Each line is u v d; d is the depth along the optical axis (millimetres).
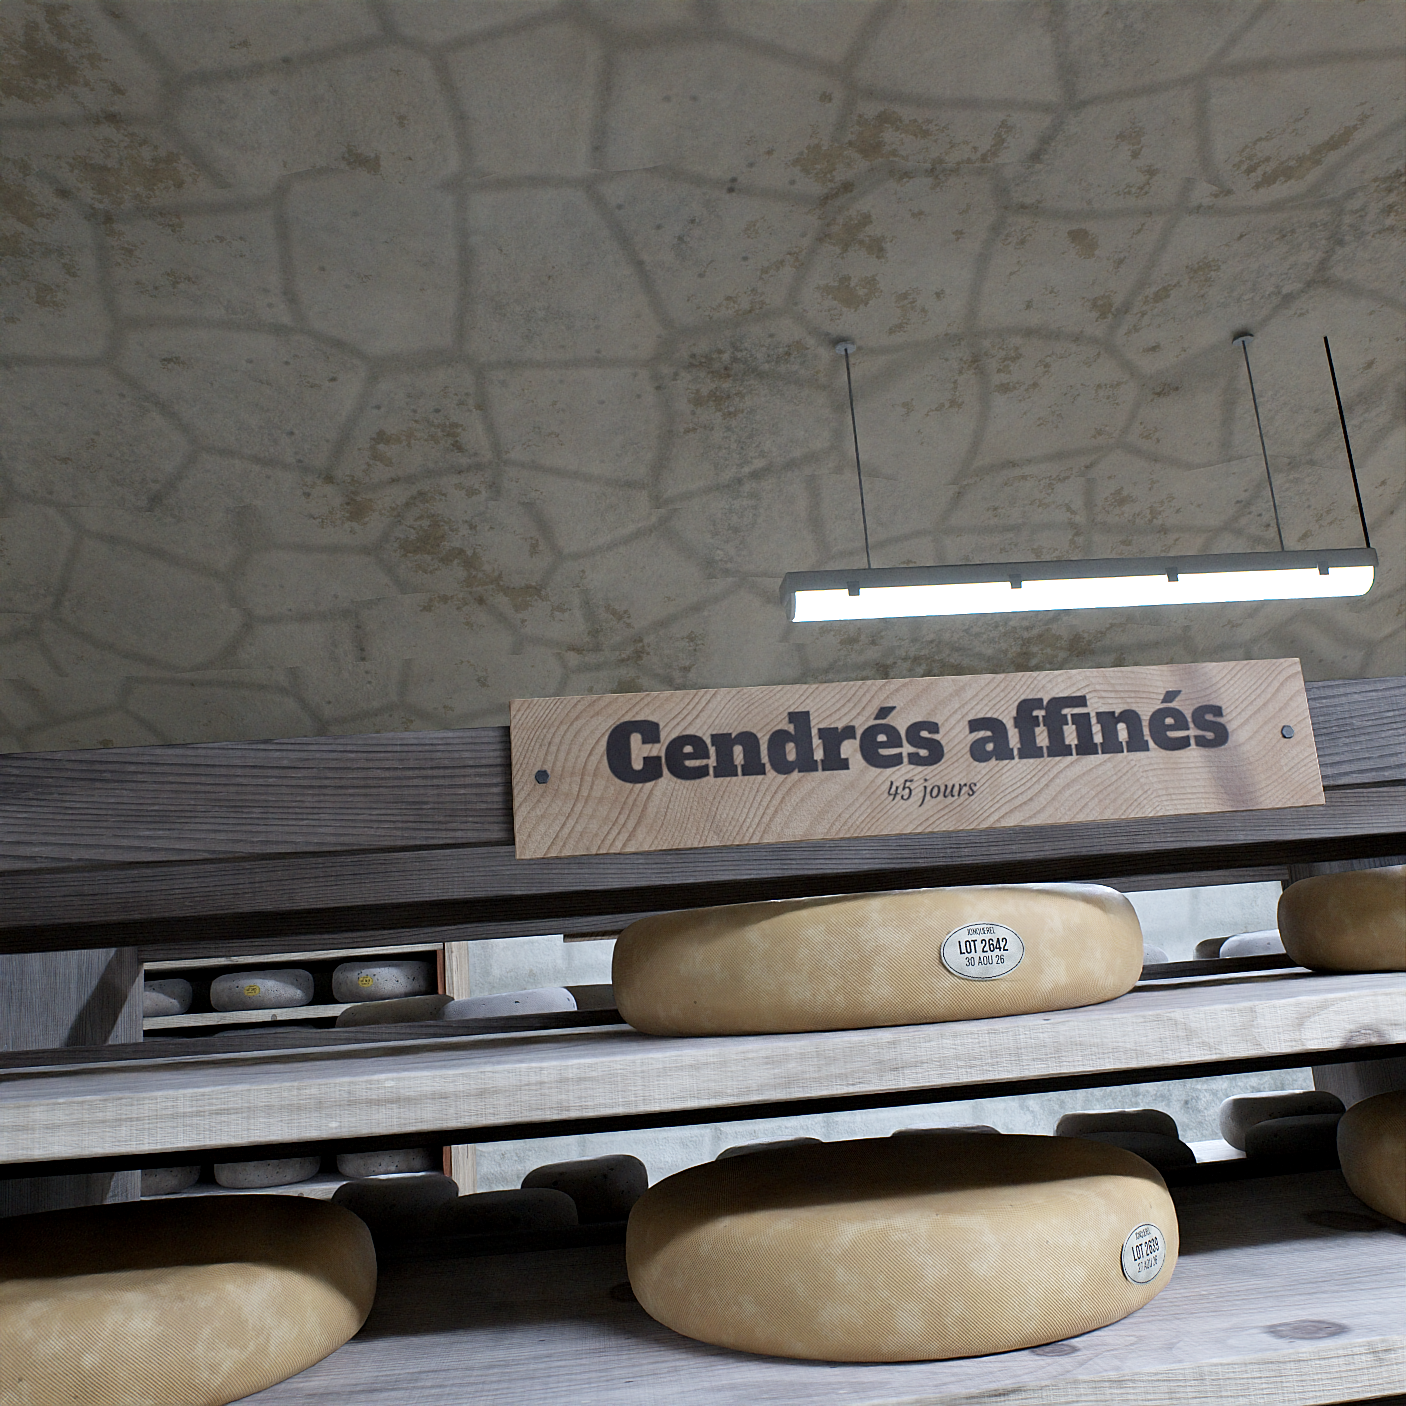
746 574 3096
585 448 2723
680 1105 593
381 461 2695
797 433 2753
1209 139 2162
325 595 2993
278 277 2252
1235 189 2276
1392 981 696
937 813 627
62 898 956
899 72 1974
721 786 620
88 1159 976
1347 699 665
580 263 2296
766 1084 599
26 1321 577
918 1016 649
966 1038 612
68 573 2856
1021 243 2352
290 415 2563
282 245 2186
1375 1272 707
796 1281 626
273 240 2174
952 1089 1046
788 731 629
